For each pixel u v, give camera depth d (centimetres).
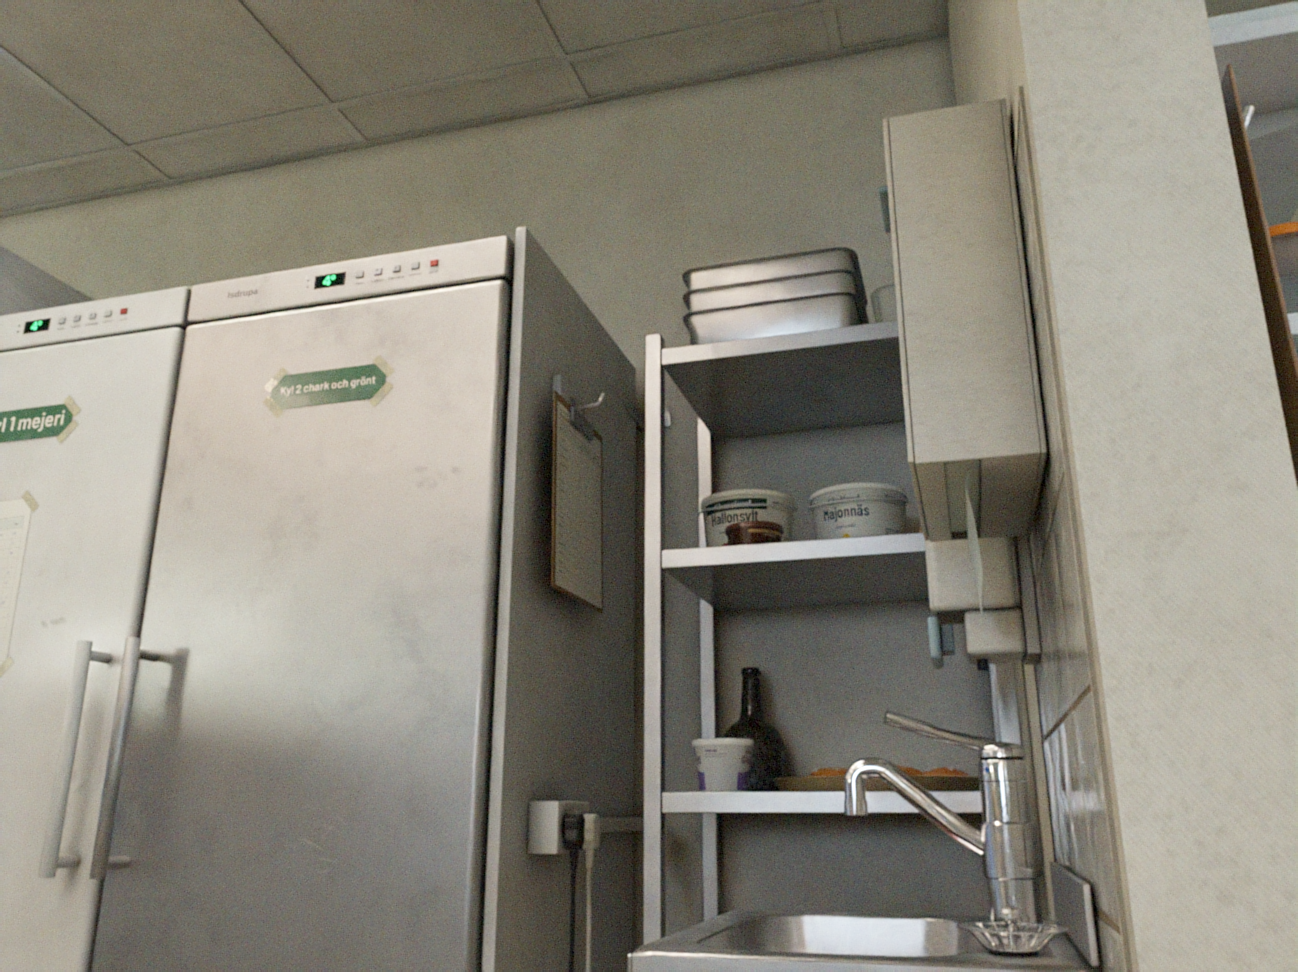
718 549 169.3
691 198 237.5
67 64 240.5
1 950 155.4
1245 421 64.2
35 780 162.4
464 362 162.2
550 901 155.7
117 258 283.9
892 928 113.6
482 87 247.9
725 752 163.2
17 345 191.6
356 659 152.6
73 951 152.0
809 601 197.8
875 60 234.2
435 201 258.3
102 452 177.8
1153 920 58.0
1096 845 73.6
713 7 223.2
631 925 190.0
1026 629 111.3
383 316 169.2
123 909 151.6
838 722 195.2
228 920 146.4
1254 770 58.7
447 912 137.9
